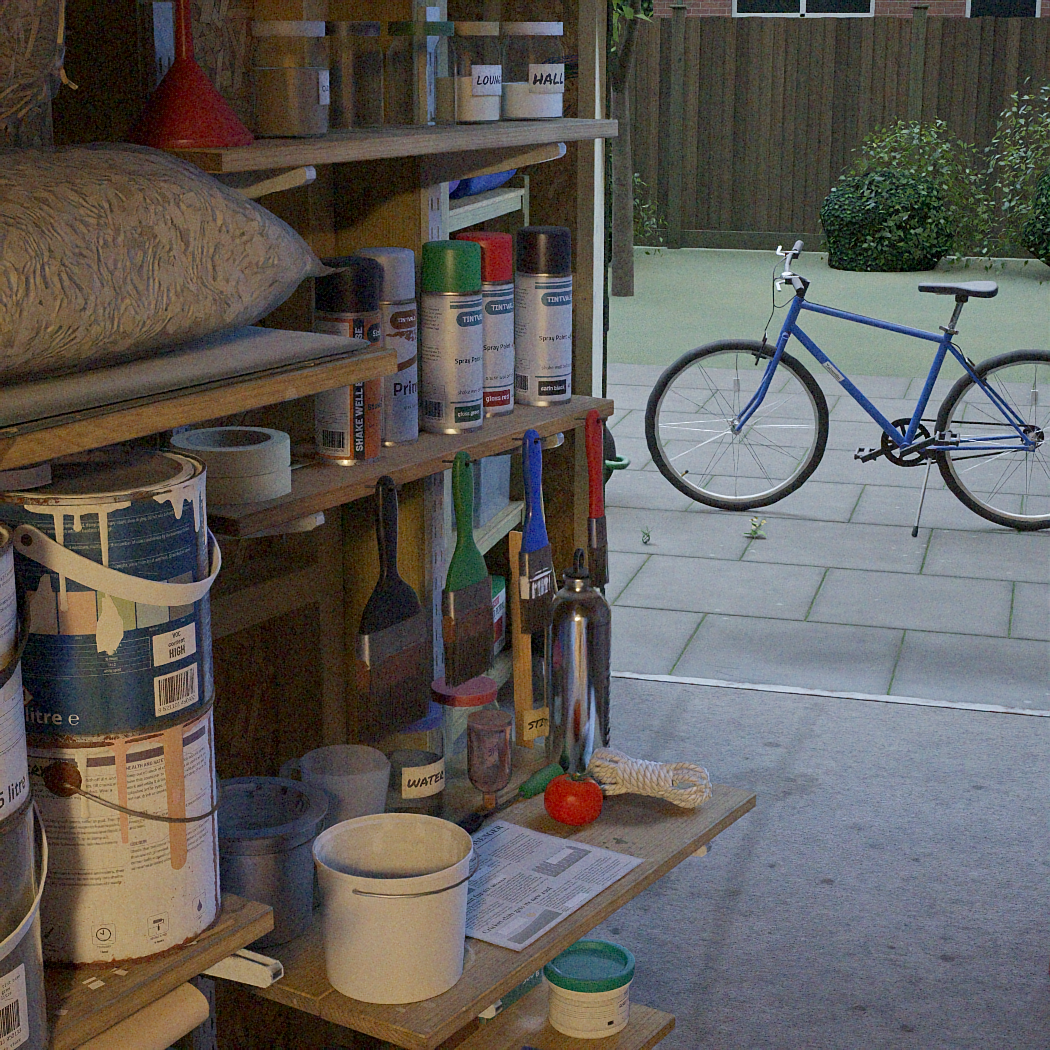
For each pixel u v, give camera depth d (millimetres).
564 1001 2312
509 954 1848
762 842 4202
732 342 6802
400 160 2149
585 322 4987
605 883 1993
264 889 1838
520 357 2187
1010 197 13240
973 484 7489
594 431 2138
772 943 3740
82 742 1241
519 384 2196
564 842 2096
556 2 4878
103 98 1793
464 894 1772
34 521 1205
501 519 4867
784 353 6798
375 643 1825
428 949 1744
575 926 1907
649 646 5526
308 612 2315
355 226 2203
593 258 4940
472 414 2042
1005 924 3822
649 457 7943
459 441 2002
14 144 1898
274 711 2376
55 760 1245
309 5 2131
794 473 6996
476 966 1824
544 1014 2374
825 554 6492
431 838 1843
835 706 5042
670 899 3927
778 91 14850
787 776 4571
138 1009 1266
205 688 1298
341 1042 2469
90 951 1279
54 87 1824
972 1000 3524
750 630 5675
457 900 1758
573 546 5230
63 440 1137
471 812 2181
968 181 13744
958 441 6578
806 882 4006
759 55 14816
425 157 2142
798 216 15044
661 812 2180
